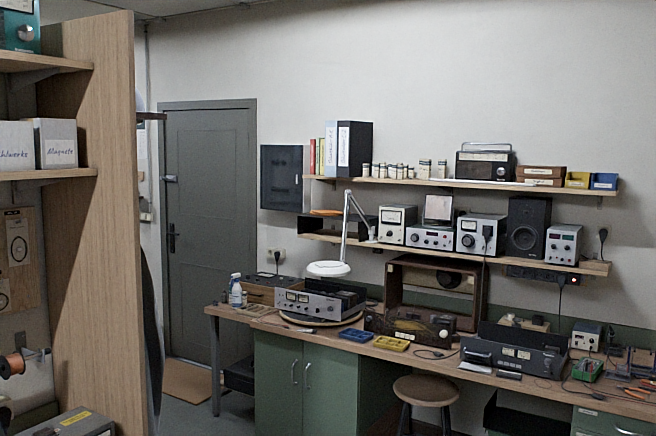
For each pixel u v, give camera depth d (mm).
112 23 1358
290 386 2900
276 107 3617
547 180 2597
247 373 3349
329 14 3326
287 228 3686
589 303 2734
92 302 1538
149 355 1671
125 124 1374
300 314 2966
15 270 1540
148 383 1589
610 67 2560
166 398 3721
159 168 4265
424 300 3196
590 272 2440
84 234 1521
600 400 2071
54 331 1663
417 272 3156
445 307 3131
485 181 2722
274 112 3631
